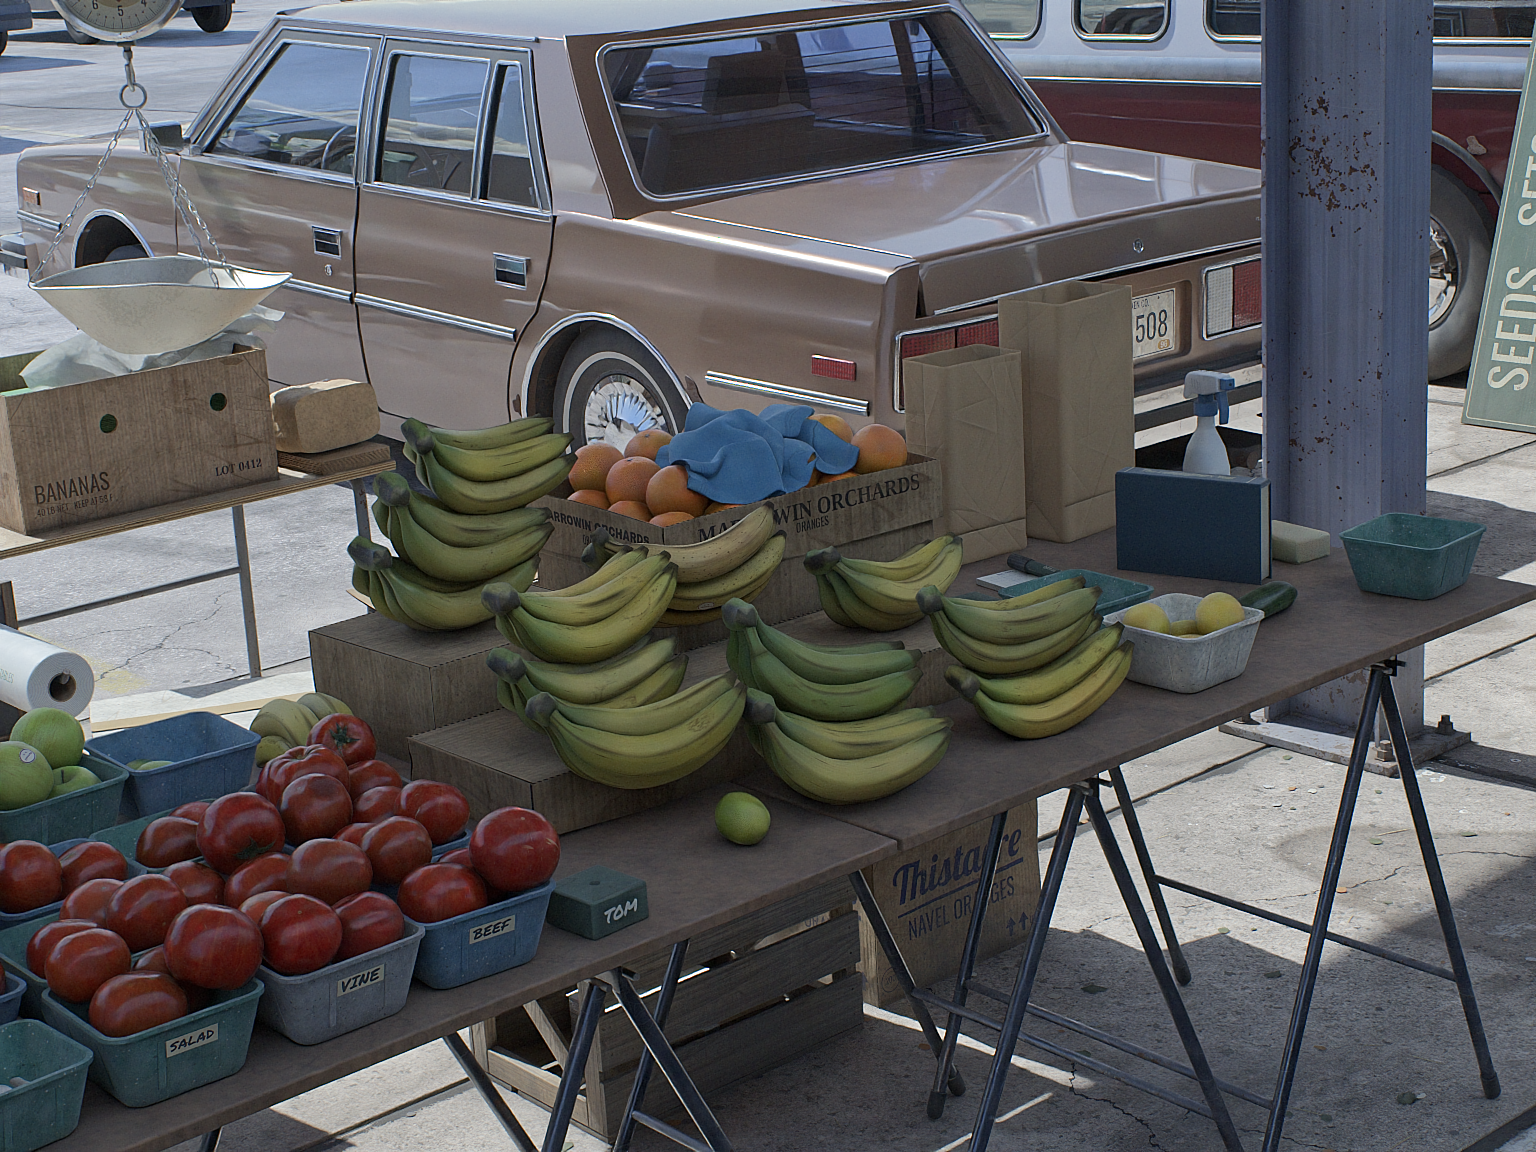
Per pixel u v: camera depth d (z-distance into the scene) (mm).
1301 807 4559
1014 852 4017
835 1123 3523
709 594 2862
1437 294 7846
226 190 7493
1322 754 4783
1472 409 7350
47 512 4587
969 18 7162
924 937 3904
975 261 5671
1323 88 4600
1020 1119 3503
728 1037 3619
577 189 6264
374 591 2854
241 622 6125
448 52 6697
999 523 3525
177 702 4328
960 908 3951
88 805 2507
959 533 3483
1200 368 6183
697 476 3044
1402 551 3191
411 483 7442
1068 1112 3514
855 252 5666
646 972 3495
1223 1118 3068
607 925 2346
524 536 2886
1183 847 4410
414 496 2828
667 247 6002
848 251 5678
